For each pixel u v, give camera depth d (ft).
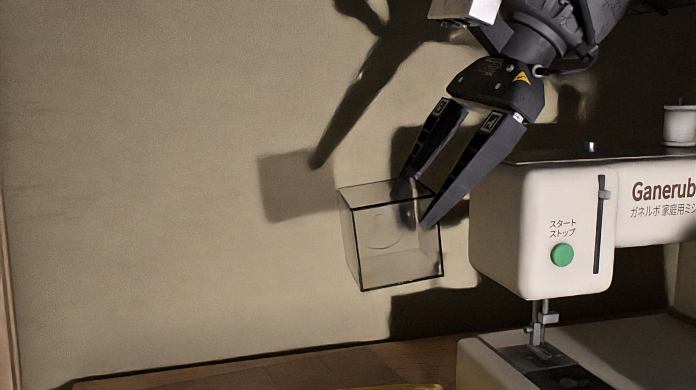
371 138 2.831
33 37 2.385
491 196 2.030
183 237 2.671
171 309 2.710
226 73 2.604
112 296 2.631
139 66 2.506
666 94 3.236
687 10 3.184
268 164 2.719
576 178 1.858
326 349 2.948
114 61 2.477
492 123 1.702
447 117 2.017
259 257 2.780
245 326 2.817
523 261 1.883
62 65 2.429
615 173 1.904
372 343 3.010
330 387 2.511
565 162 1.969
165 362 2.742
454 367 2.709
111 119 2.511
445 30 2.841
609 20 1.766
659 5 1.989
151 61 2.515
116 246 2.600
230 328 2.799
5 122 2.408
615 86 3.143
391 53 2.789
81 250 2.565
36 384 2.607
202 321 2.757
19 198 2.467
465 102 1.971
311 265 2.855
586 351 2.243
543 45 1.800
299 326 2.890
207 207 2.677
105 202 2.559
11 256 2.495
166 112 2.565
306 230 2.819
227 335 2.800
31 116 2.429
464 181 1.723
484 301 3.146
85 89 2.466
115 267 2.614
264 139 2.696
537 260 1.867
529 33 1.798
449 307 3.095
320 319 2.913
